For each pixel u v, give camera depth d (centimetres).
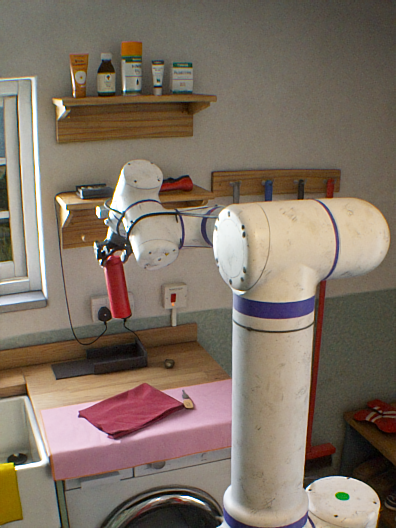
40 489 182.2
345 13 210.4
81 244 213.9
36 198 209.7
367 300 272.4
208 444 194.2
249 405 106.3
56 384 213.9
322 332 270.9
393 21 218.1
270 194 225.4
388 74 228.0
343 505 126.4
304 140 228.7
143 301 234.2
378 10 214.0
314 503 126.9
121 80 187.9
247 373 104.3
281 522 113.7
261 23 202.1
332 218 97.1
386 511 283.7
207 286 241.3
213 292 243.4
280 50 209.2
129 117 200.1
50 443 181.8
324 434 297.3
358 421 285.9
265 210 93.9
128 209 147.5
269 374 102.7
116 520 200.7
